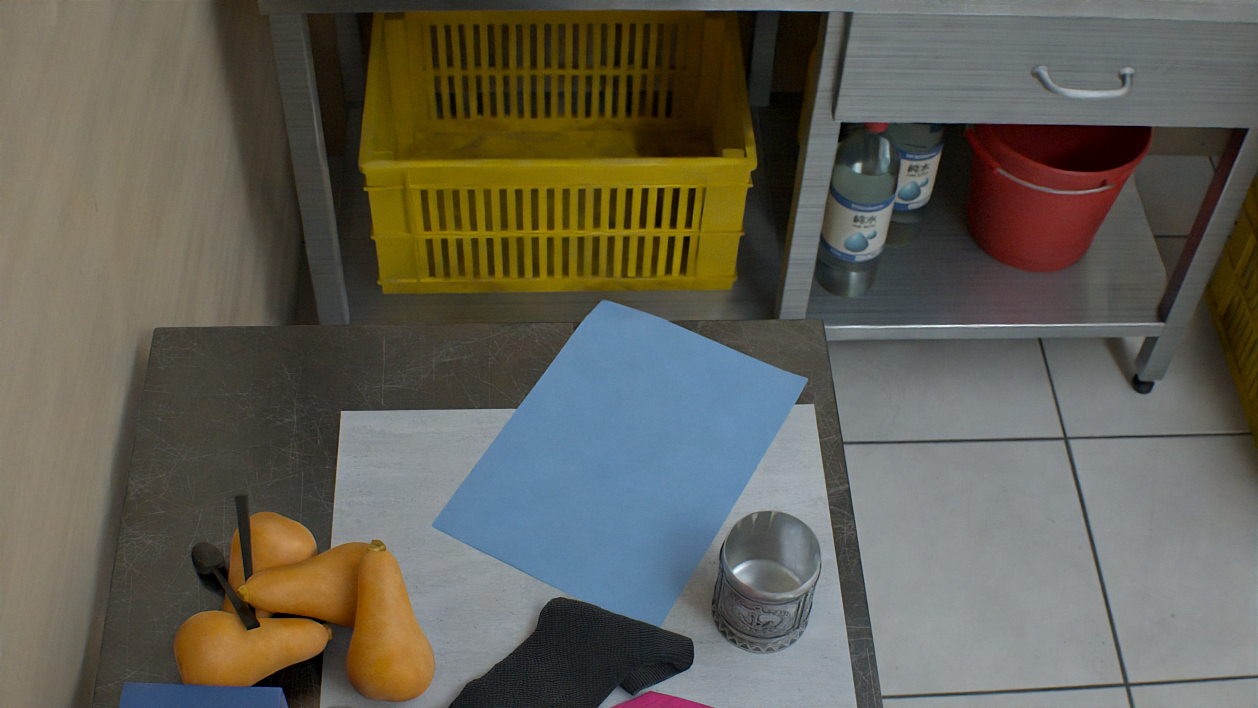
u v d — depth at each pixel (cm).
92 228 130.2
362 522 131.2
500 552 129.9
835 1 174.9
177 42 162.0
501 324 145.4
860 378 240.8
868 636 126.4
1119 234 238.9
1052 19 179.5
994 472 230.8
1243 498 229.3
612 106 251.9
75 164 125.0
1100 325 227.3
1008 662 210.9
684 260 231.1
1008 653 211.8
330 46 248.4
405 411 138.7
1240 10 177.6
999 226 228.1
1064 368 243.7
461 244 231.3
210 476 133.5
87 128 128.4
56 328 119.8
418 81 238.0
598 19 230.8
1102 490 229.3
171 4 158.9
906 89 187.2
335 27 236.5
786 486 135.3
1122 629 214.5
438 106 250.4
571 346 144.1
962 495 228.0
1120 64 185.2
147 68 149.1
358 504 132.3
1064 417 237.6
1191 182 271.8
